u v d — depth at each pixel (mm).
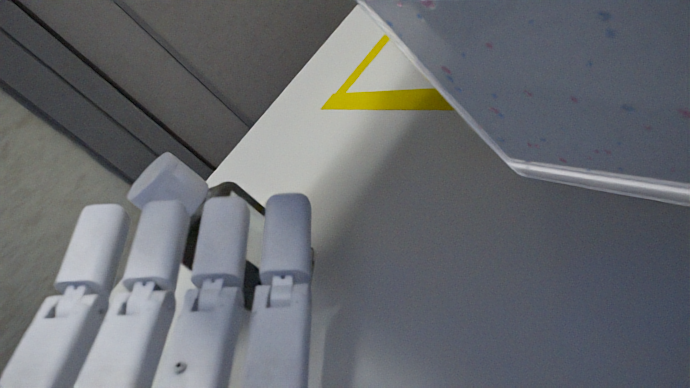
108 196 519
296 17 592
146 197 194
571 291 141
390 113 290
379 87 325
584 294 137
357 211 245
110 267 155
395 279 194
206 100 557
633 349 120
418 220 208
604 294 134
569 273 145
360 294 203
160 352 138
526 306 147
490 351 146
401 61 329
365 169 267
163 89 535
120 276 535
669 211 136
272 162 370
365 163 271
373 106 312
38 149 485
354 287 208
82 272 149
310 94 413
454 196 202
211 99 559
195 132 556
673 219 134
